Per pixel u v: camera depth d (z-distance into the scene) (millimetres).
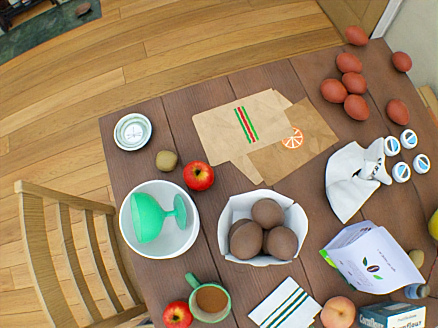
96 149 1545
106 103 1635
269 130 733
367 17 1401
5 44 1870
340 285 608
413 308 456
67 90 1681
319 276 619
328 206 671
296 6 1839
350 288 604
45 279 524
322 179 692
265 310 594
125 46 1766
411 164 694
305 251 640
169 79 1668
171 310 553
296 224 579
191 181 646
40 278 510
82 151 1544
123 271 892
